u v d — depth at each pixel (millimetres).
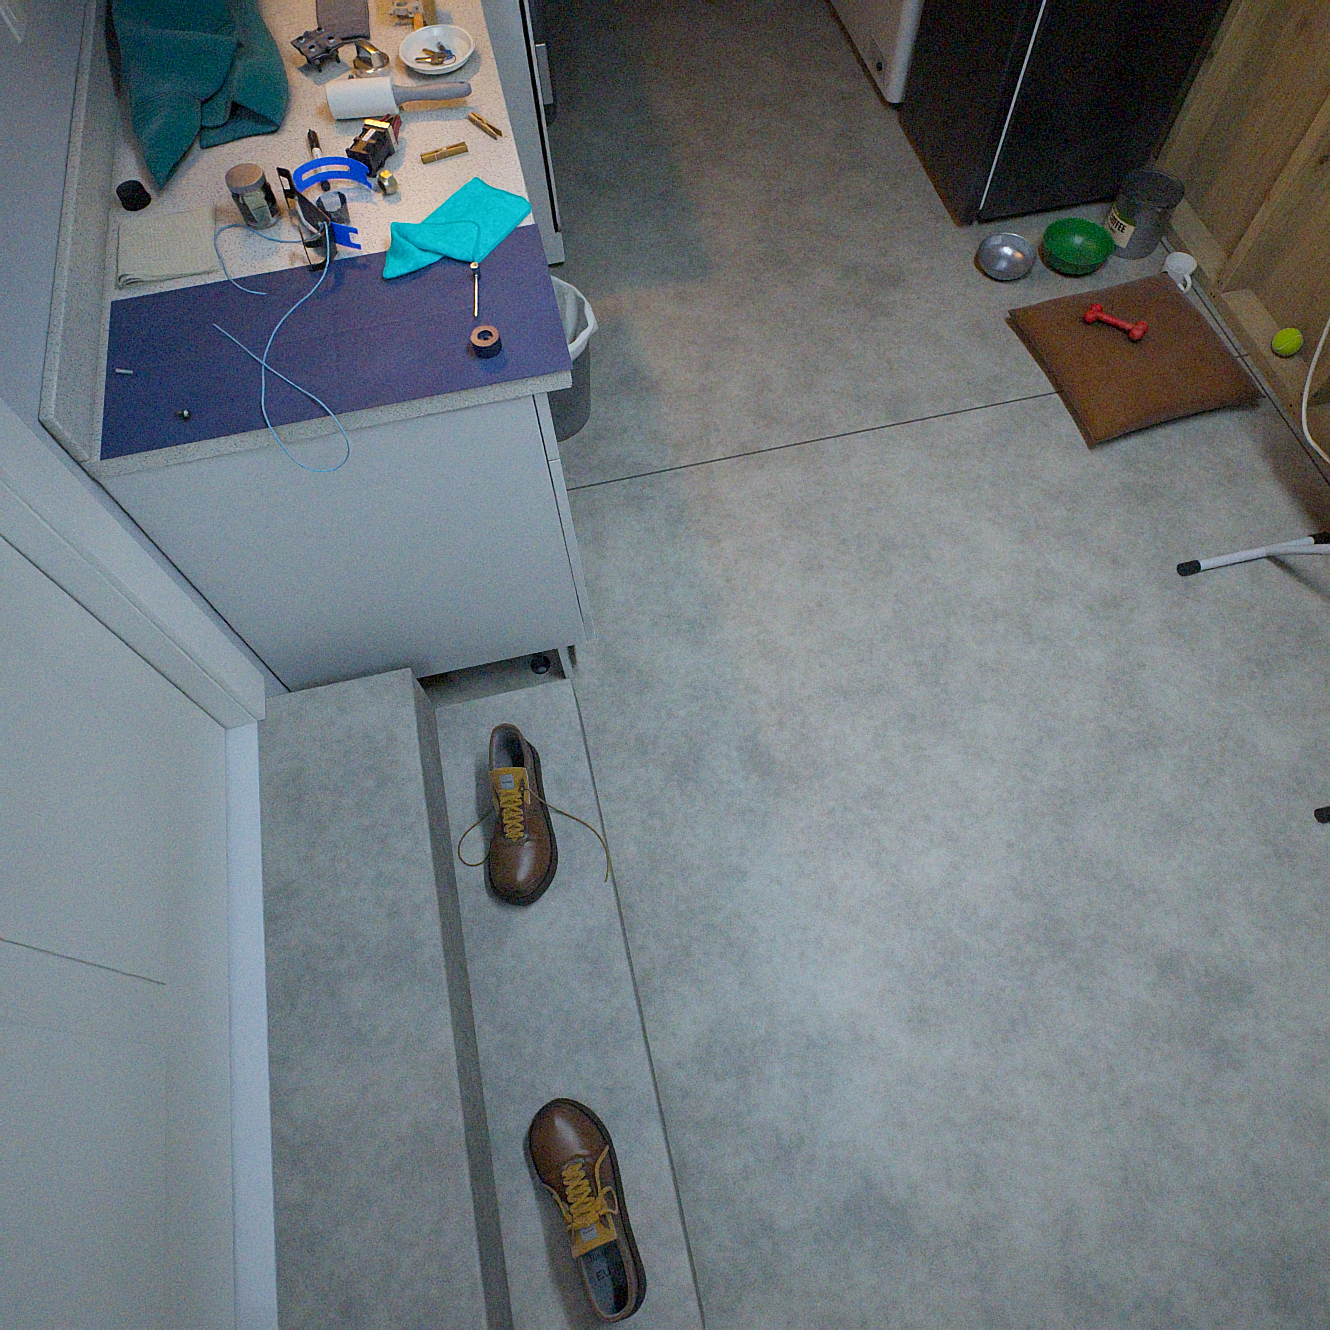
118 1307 967
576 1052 1508
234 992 1393
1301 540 2086
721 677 2004
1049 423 2289
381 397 1200
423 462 1316
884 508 2190
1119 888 1776
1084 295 2361
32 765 1024
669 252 2604
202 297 1294
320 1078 1341
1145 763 1887
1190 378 2220
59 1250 899
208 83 1466
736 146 2804
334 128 1457
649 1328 1338
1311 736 1902
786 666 2011
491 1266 1289
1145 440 2257
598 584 2119
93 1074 1012
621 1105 1471
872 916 1768
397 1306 1213
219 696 1490
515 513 1465
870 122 2837
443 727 1775
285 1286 1226
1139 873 1788
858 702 1968
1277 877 1776
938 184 2699
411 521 1425
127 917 1147
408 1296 1217
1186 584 2072
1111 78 2271
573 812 1691
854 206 2667
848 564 2123
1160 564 2098
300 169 1339
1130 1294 1486
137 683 1310
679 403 2354
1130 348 2246
